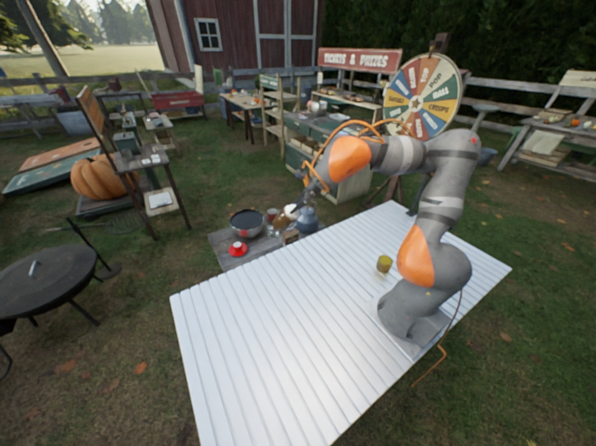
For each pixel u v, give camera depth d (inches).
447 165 29.26
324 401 31.15
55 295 55.35
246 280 46.91
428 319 34.03
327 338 37.79
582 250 93.80
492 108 193.50
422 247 29.65
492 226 105.52
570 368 59.43
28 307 52.81
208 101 316.47
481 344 63.77
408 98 79.84
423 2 264.48
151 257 88.70
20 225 103.75
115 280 79.62
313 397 31.49
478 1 226.99
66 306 72.14
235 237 66.21
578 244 96.47
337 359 35.71
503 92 234.34
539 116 137.40
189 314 40.95
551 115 132.93
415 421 50.66
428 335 34.63
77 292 60.34
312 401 31.14
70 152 150.50
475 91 241.32
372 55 96.35
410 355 35.36
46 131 204.46
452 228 31.30
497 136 209.90
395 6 286.39
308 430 28.82
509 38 213.96
